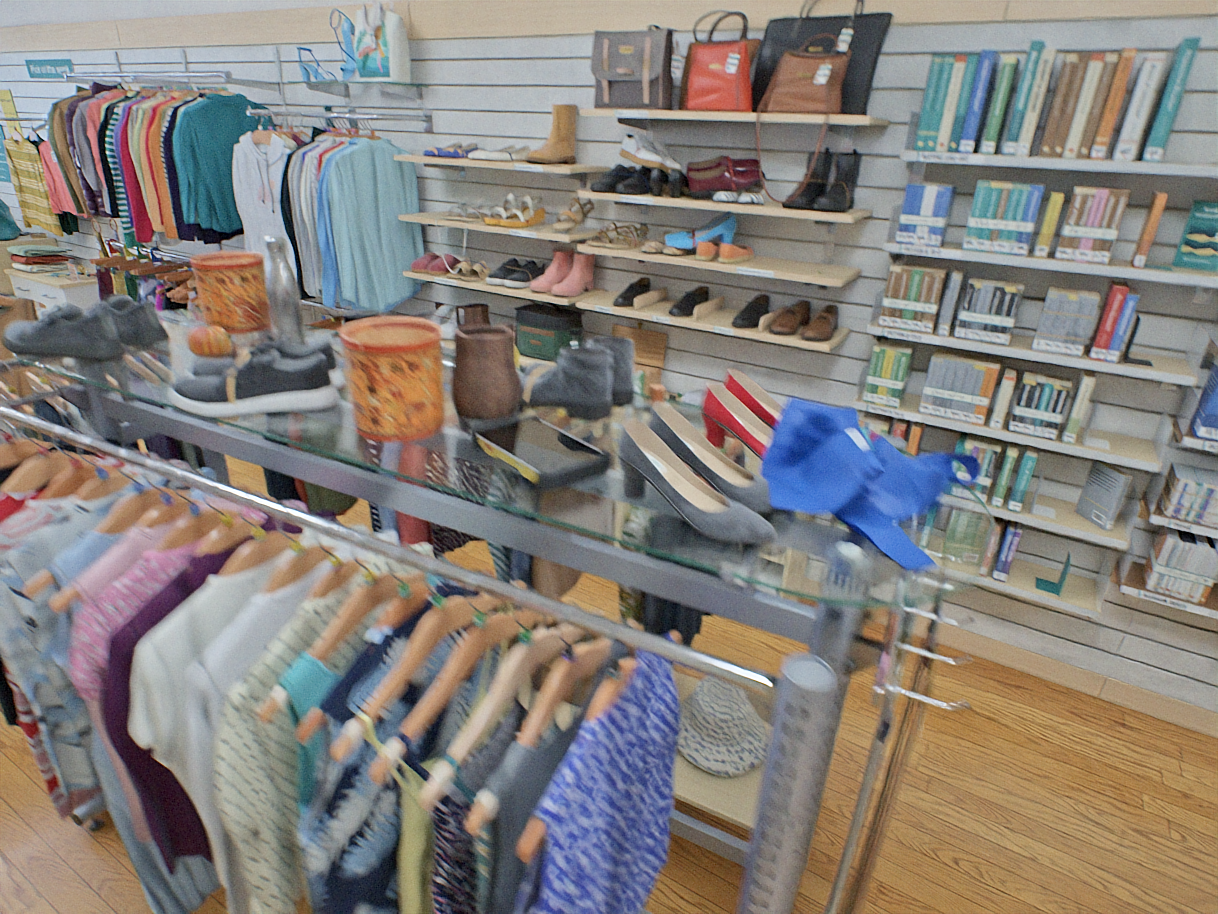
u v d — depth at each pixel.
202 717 1.055
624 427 1.058
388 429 1.212
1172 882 1.959
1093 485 2.285
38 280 4.958
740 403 1.249
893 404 2.427
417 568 1.013
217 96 3.446
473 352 1.220
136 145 3.539
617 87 2.478
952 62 1.995
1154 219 1.902
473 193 3.288
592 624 0.896
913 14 2.180
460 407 1.272
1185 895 1.926
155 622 1.146
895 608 1.090
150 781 1.201
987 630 2.743
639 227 2.844
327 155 3.001
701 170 2.526
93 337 1.551
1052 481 2.443
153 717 1.095
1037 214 2.079
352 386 1.209
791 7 2.344
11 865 1.874
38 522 1.351
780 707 0.796
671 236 2.665
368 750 1.054
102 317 1.552
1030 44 1.895
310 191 3.062
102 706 1.107
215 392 1.286
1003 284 2.172
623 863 1.129
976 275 2.346
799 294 2.670
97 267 4.439
